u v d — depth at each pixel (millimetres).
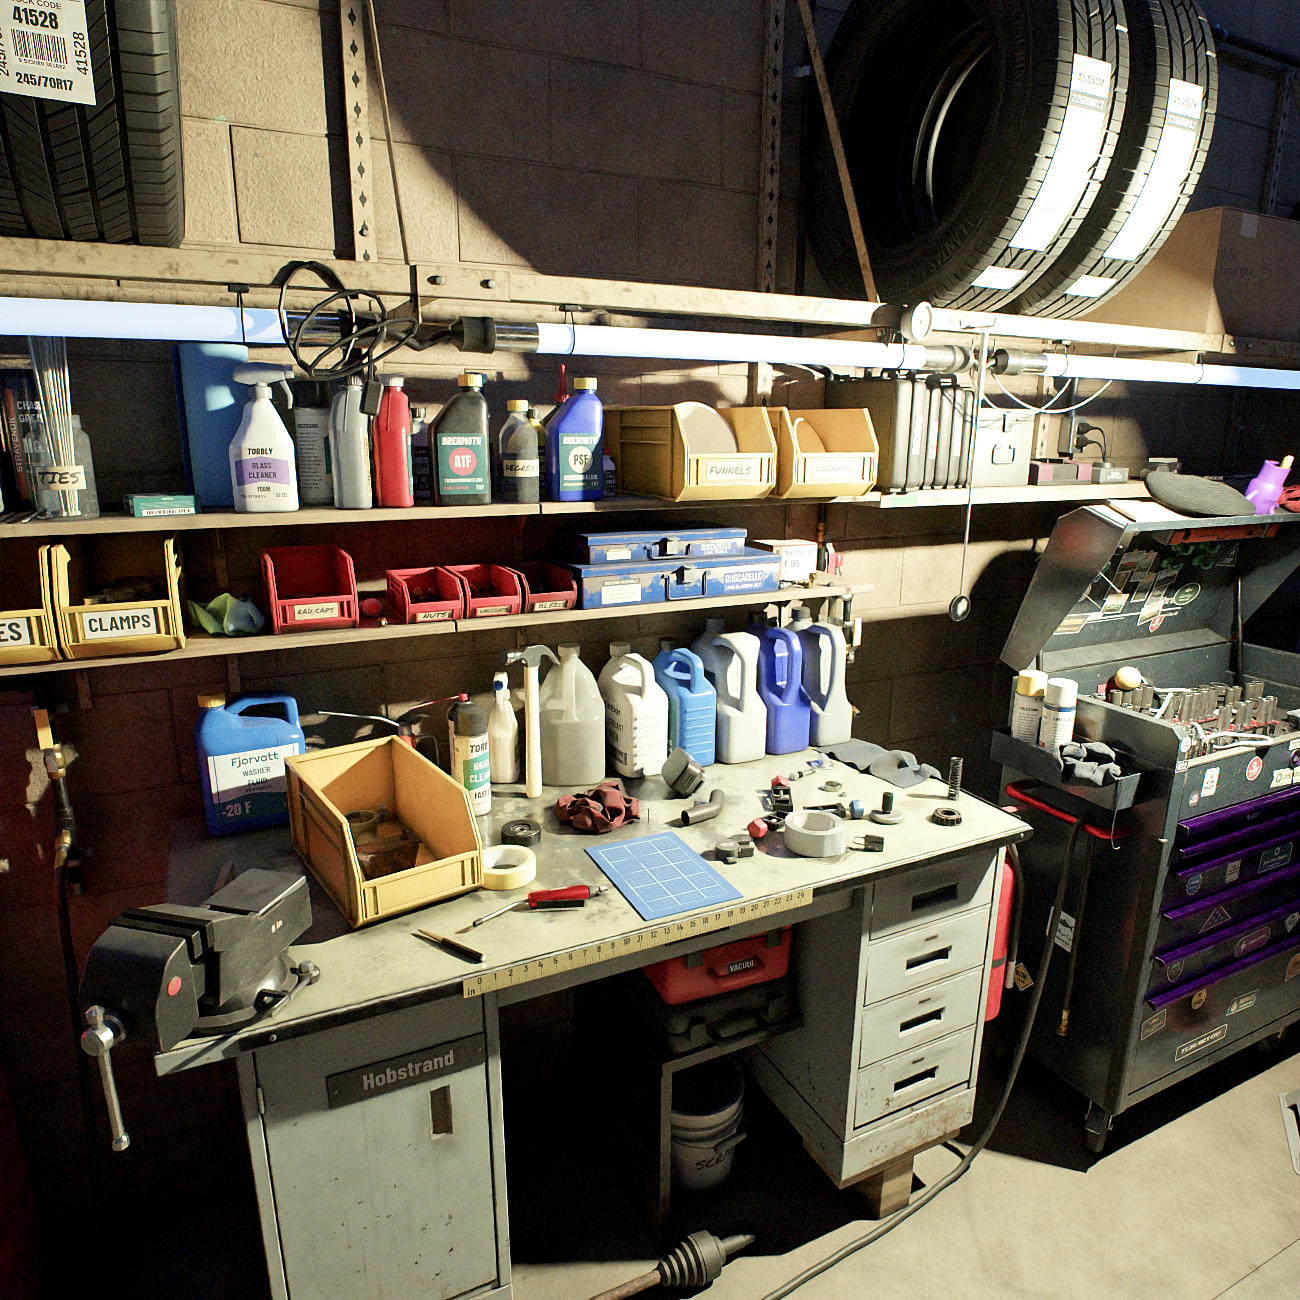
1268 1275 1823
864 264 1759
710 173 1965
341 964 1292
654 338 1515
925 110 2005
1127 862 1942
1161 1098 2323
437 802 1561
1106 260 1724
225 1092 1960
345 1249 1346
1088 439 2573
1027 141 1490
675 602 1833
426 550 1881
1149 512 1977
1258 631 3343
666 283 1980
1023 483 2261
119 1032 1011
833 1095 1829
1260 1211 1977
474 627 1654
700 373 2070
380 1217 1361
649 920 1415
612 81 1825
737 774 2008
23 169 990
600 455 1703
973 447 1852
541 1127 2226
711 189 1975
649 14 1826
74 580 1441
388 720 1848
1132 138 1579
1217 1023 2167
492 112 1738
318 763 1639
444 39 1670
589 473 1697
